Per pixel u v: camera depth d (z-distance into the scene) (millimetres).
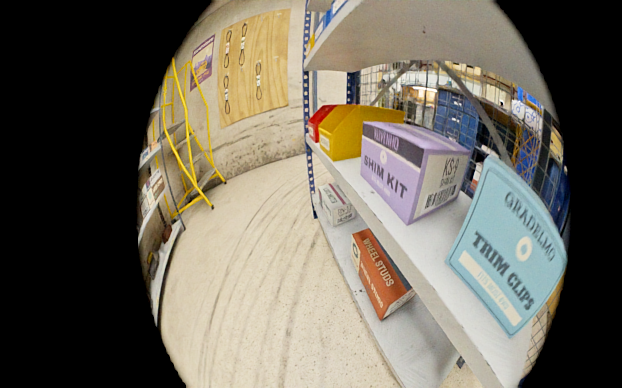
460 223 208
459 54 148
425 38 159
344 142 357
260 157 1577
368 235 485
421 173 159
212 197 1085
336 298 562
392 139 191
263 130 1443
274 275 603
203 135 892
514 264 62
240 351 295
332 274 647
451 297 117
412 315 381
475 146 952
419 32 146
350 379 327
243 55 773
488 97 3620
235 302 444
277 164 1647
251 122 1298
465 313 99
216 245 648
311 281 610
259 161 1591
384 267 394
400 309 400
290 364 336
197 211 877
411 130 234
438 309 123
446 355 258
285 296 537
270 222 873
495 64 80
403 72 364
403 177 187
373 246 451
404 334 339
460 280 130
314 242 782
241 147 1353
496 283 83
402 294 332
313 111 1622
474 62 135
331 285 605
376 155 239
